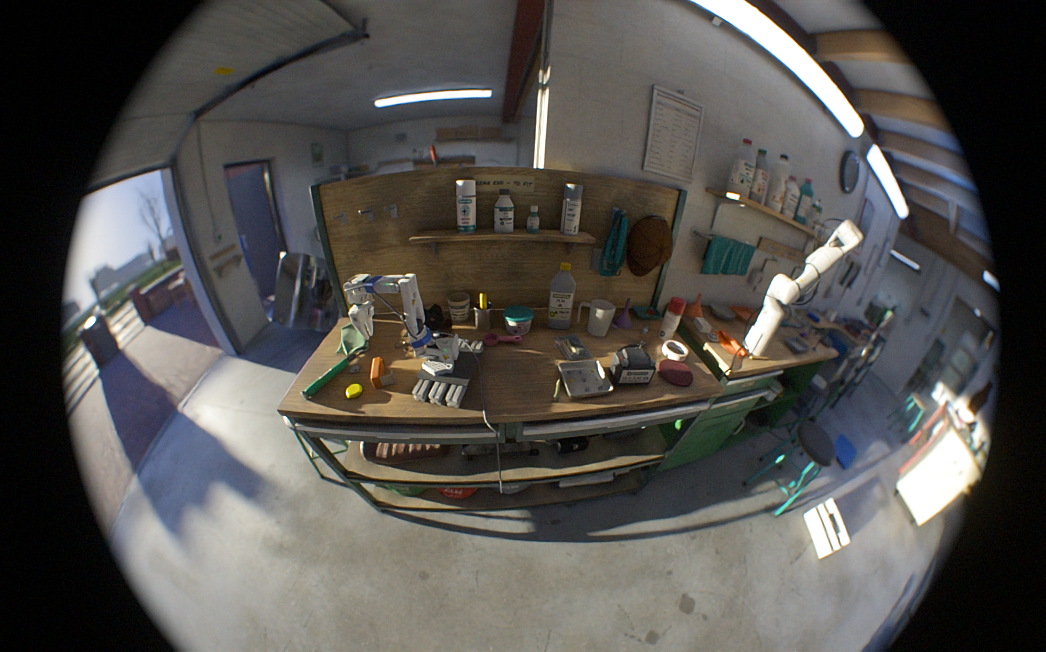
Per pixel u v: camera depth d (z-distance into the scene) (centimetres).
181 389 120.5
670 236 81.1
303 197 270.4
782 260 105.8
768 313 73.1
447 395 60.4
